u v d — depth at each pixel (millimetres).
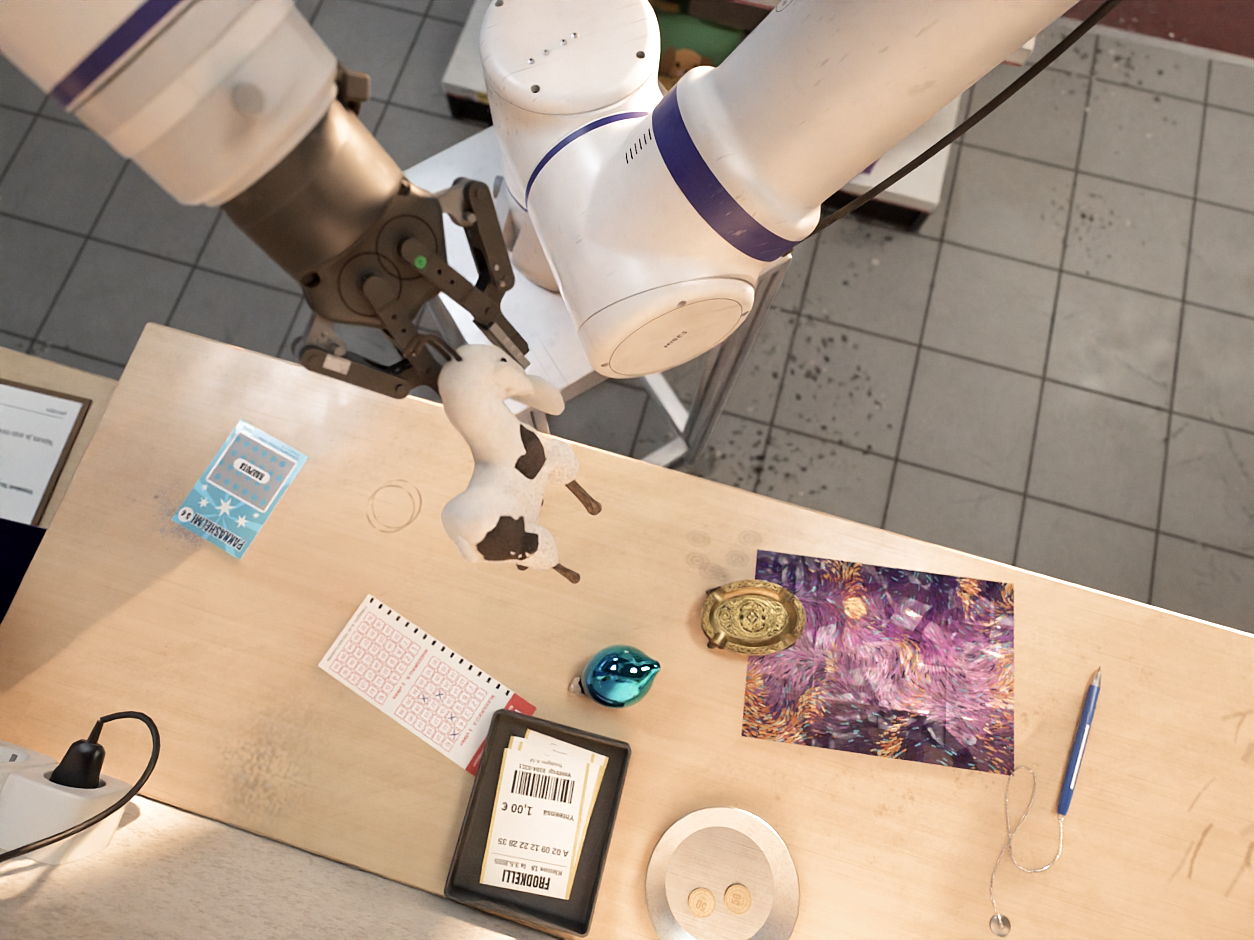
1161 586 1664
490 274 408
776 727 700
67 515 761
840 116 500
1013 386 1787
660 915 651
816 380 1797
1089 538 1693
